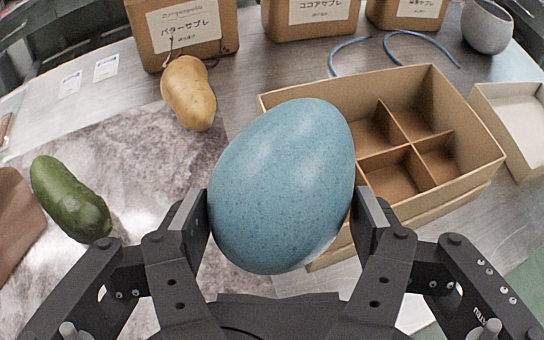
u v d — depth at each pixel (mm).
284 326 70
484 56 438
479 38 405
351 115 326
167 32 340
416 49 425
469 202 289
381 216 115
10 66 1444
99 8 1579
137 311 232
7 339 192
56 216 231
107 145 321
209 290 246
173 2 310
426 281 97
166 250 95
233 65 389
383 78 294
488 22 374
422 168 276
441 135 294
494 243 266
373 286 73
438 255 96
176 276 77
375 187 292
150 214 279
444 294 97
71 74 397
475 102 349
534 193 296
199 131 309
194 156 313
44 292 230
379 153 278
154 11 310
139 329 224
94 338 74
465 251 89
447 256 90
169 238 102
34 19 967
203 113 285
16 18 895
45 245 256
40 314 62
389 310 65
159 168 306
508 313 62
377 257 83
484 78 403
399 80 304
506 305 65
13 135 338
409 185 293
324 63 393
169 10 316
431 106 323
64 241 260
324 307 75
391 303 67
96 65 403
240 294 81
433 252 99
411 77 306
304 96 281
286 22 385
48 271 242
